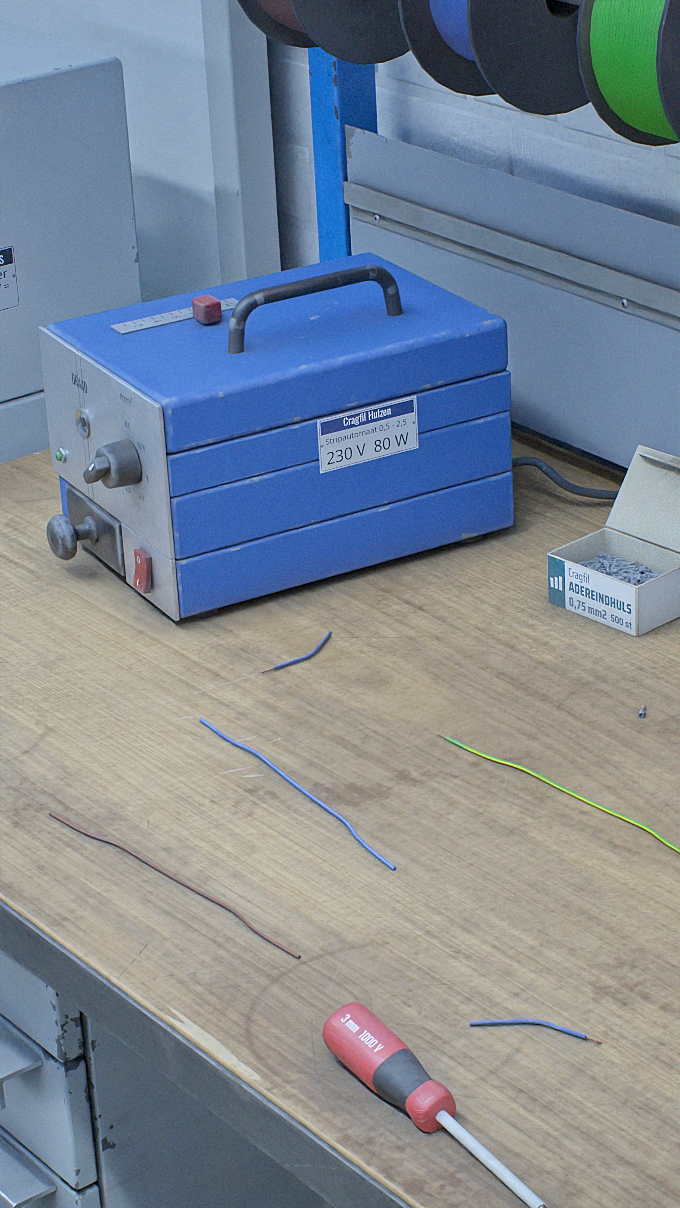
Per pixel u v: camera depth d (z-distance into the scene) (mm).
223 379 1951
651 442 2103
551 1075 1480
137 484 1982
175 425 1928
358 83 2303
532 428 2214
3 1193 1897
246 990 1568
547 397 2187
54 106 2312
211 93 2441
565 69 1867
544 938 1600
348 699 1880
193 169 2528
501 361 2043
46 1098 1873
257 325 2048
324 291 2108
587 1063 1488
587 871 1664
